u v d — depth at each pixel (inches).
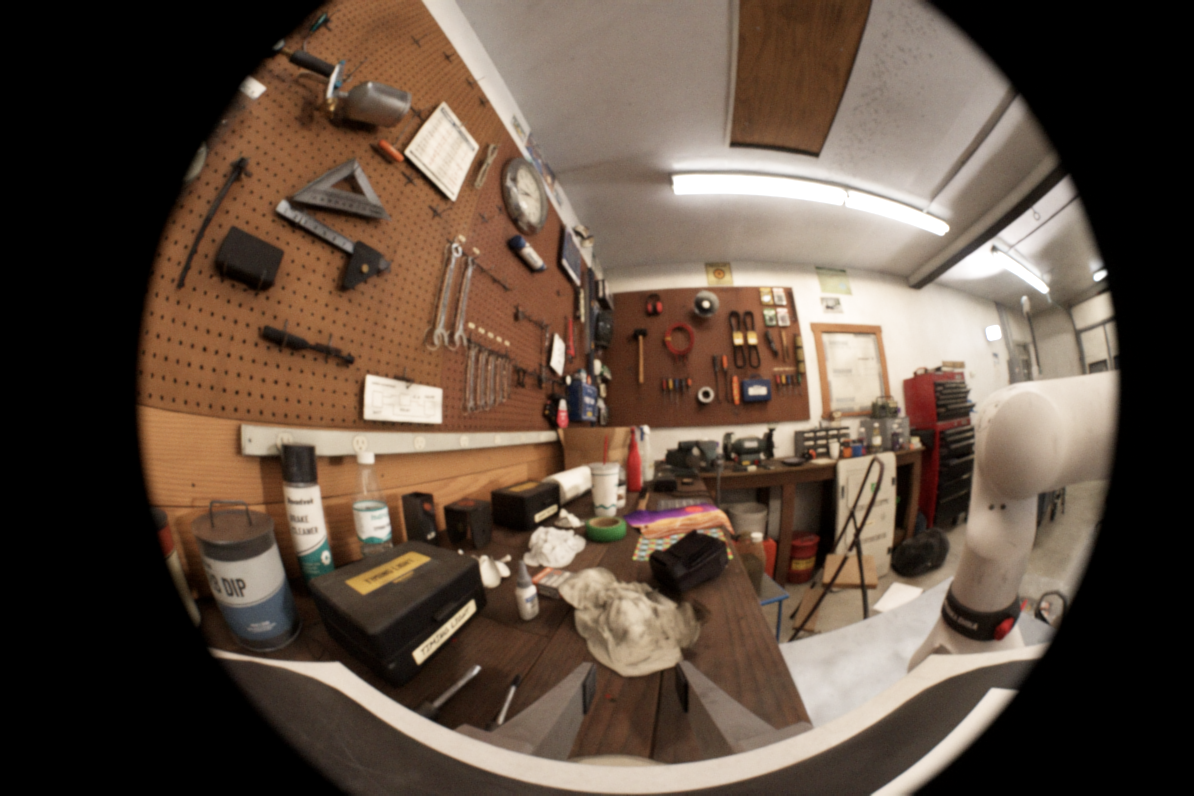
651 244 84.13
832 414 74.56
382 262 15.47
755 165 47.38
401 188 15.66
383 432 17.04
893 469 51.67
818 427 79.66
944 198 30.47
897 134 22.66
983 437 4.13
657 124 39.30
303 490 7.29
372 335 16.66
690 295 91.64
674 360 89.87
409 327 20.03
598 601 12.31
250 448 5.03
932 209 37.08
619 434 50.45
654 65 25.31
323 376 12.04
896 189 38.19
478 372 30.74
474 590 11.19
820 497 76.36
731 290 89.40
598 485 31.49
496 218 32.12
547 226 49.07
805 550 57.76
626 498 40.13
